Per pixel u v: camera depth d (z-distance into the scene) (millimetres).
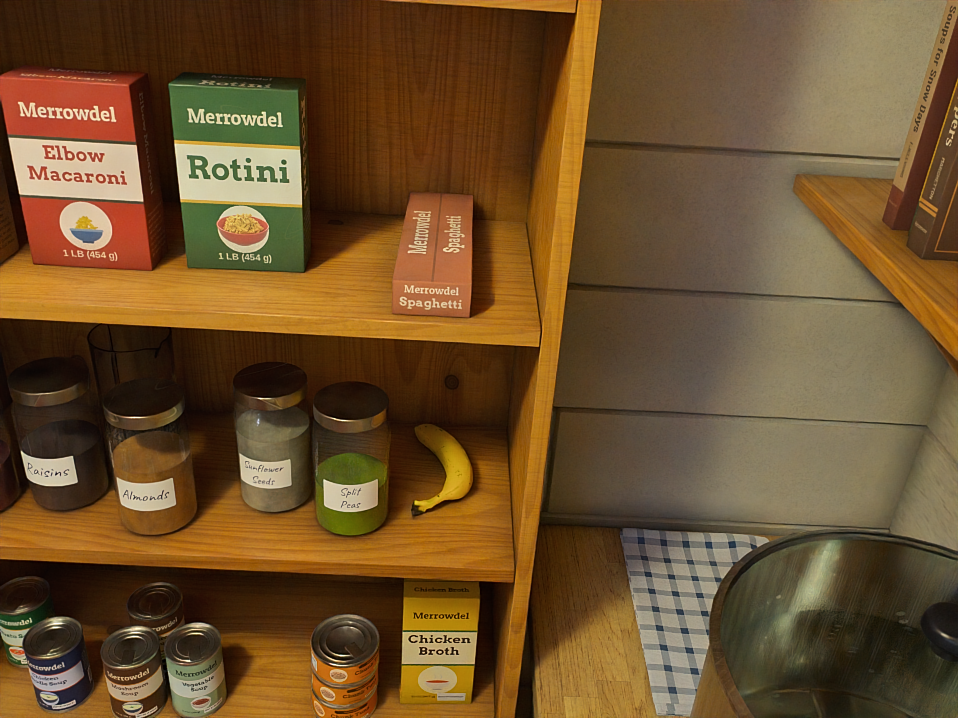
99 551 973
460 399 1217
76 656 1118
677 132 1051
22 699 1153
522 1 698
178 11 974
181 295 856
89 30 984
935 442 1229
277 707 1166
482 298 892
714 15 987
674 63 1013
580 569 1249
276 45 992
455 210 1008
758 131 1050
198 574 1371
